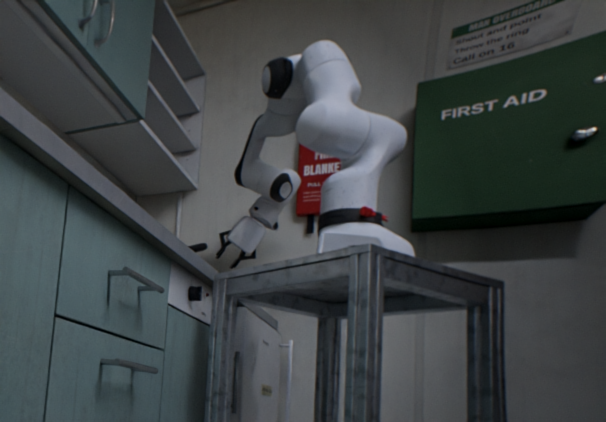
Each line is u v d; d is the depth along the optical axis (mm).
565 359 1678
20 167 734
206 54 2427
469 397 1128
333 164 2040
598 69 1663
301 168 2098
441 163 1771
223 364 1276
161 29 2129
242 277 1253
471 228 1820
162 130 2213
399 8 2060
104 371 952
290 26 2254
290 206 2135
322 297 1393
